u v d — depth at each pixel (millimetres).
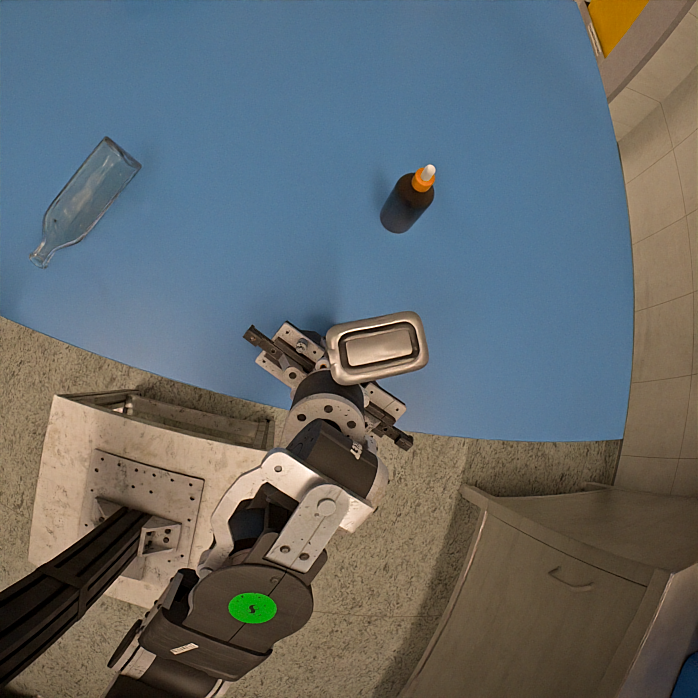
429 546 895
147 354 444
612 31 1300
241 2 665
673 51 829
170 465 653
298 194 516
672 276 874
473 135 542
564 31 632
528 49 610
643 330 955
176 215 512
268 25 639
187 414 985
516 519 641
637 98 1066
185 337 451
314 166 531
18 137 574
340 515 166
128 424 685
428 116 557
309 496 169
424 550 891
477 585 629
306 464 185
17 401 1117
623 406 372
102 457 656
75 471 645
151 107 581
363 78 587
